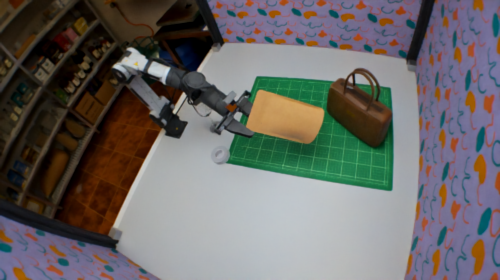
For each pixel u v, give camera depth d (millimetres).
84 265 470
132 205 865
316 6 854
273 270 635
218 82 1084
